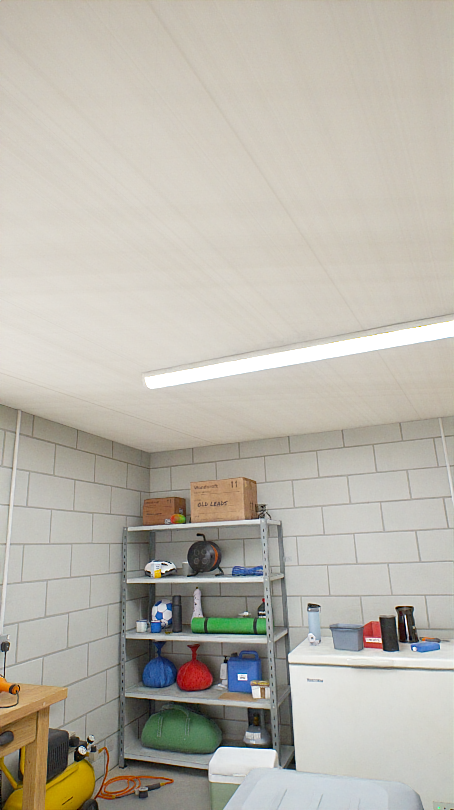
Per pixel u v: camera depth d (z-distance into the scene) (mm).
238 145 1072
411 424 3627
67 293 1659
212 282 1628
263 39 843
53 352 2141
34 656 2800
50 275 1546
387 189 1224
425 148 1097
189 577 3575
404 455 3588
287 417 3391
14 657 2664
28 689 2164
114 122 999
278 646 3574
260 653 3609
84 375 2434
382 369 2517
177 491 4223
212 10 792
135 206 1251
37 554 2945
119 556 3755
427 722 2537
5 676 2586
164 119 998
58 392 2675
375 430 3716
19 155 1071
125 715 3528
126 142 1051
